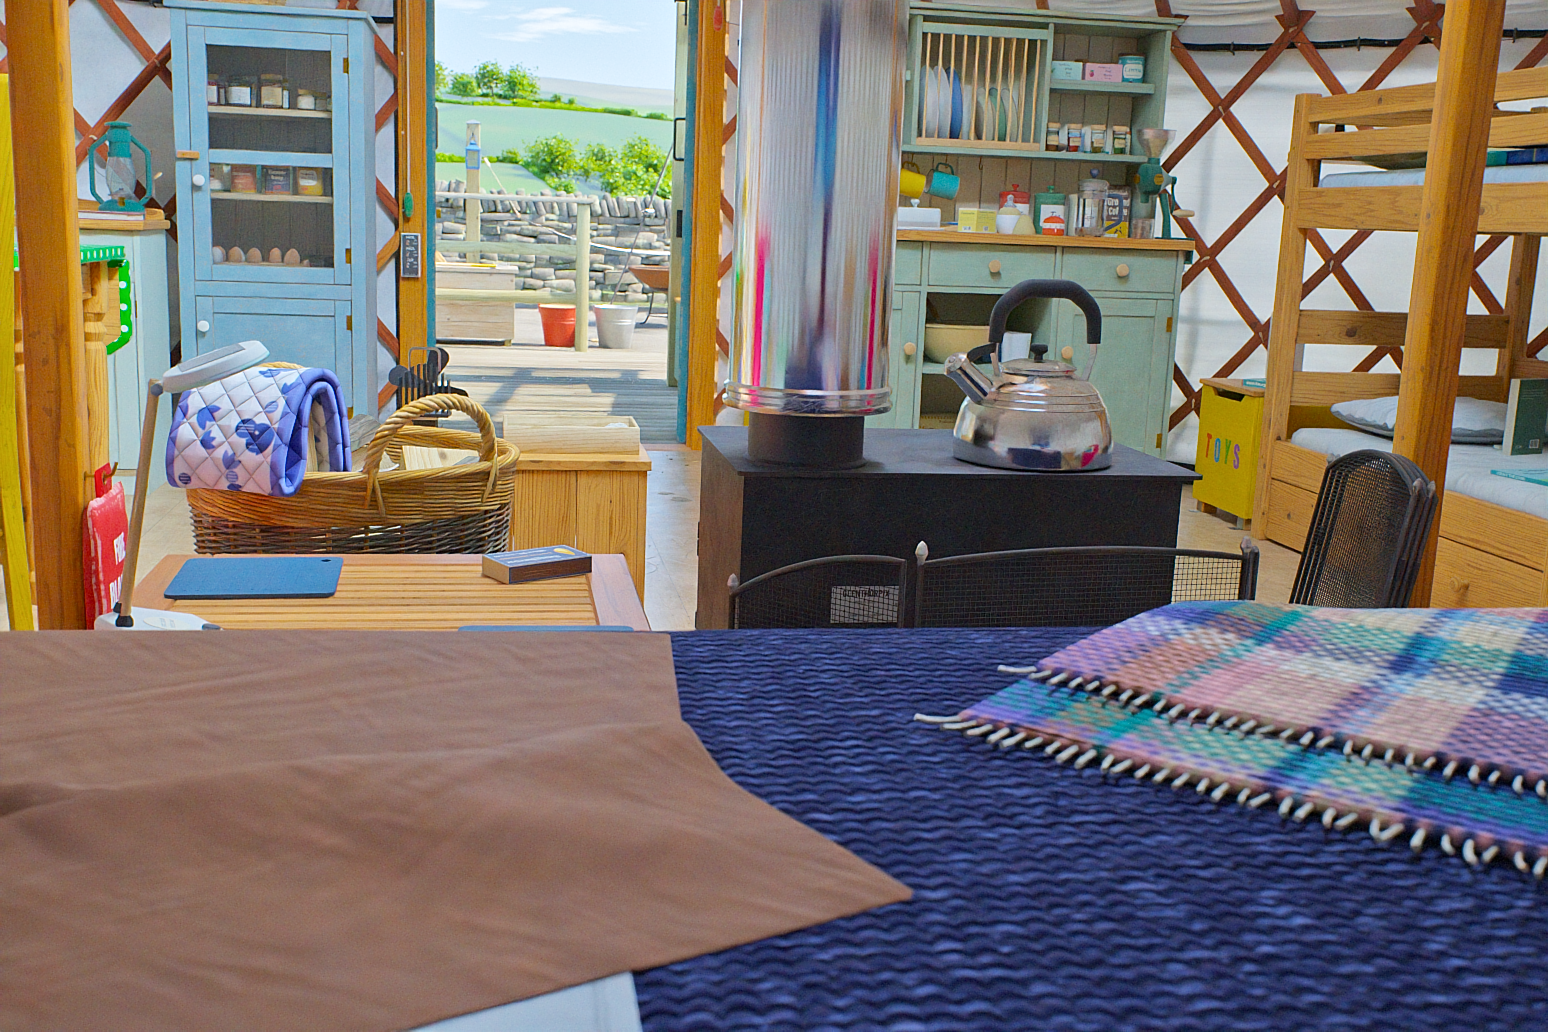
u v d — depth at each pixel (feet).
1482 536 11.374
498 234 48.866
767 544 5.864
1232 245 17.027
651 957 1.640
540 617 5.264
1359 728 2.398
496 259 48.712
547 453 9.837
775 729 2.410
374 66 16.510
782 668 2.738
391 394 18.104
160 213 15.224
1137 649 2.762
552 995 1.561
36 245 5.586
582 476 9.663
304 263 15.608
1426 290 6.630
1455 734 2.390
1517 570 10.994
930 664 2.799
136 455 14.582
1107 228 15.550
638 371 28.095
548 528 9.690
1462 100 6.430
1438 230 6.549
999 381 6.136
